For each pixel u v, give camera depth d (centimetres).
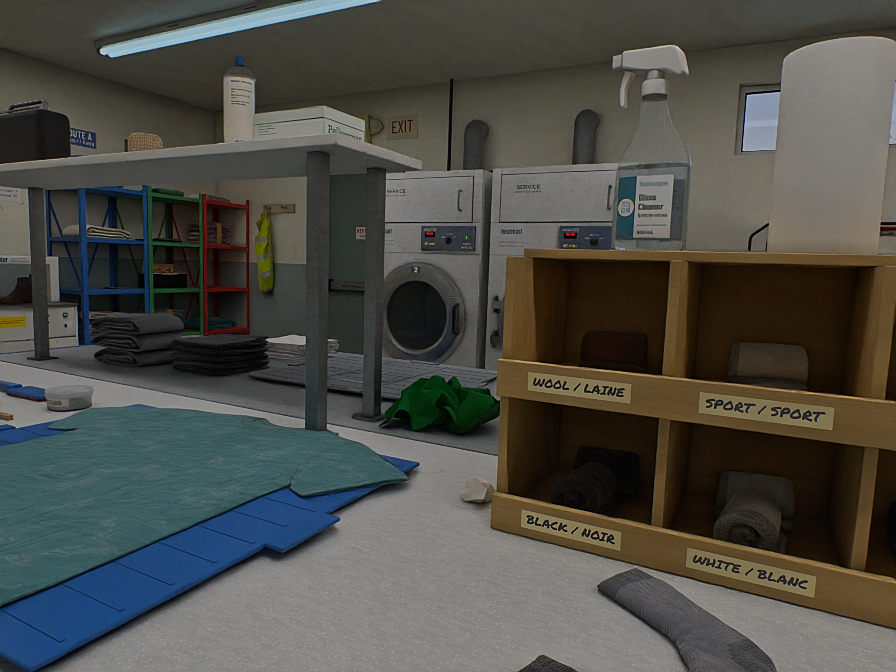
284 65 451.0
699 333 85.1
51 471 85.3
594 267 91.3
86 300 455.3
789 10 328.5
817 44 64.9
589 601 59.9
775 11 330.4
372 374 126.2
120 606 53.9
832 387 78.1
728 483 76.5
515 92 454.1
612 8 334.2
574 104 434.2
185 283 550.5
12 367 170.7
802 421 58.7
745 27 353.2
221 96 543.0
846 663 51.4
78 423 109.9
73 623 51.1
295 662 49.3
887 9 322.6
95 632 50.1
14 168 144.2
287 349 196.6
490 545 71.3
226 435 105.8
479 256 347.6
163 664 48.5
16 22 382.1
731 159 389.9
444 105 482.5
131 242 483.9
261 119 116.8
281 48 415.0
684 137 401.9
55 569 59.1
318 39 395.9
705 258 68.3
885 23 340.3
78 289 470.1
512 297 73.4
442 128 485.0
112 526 68.7
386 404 141.2
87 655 49.2
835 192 64.9
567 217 321.2
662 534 65.9
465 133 457.4
